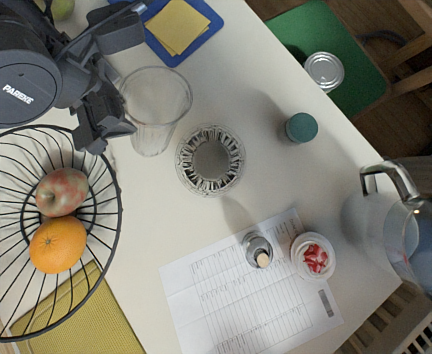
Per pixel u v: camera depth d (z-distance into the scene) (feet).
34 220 1.670
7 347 3.488
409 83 2.705
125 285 1.572
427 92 3.980
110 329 1.508
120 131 1.217
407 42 4.571
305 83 1.901
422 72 2.559
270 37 2.001
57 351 1.478
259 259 1.314
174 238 1.637
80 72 1.006
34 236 1.445
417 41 3.491
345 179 1.724
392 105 4.326
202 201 1.694
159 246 1.626
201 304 1.542
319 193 1.702
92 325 1.512
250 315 1.526
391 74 4.470
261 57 1.958
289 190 1.708
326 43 3.043
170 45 1.955
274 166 1.749
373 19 4.752
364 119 4.267
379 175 1.729
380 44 4.620
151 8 2.058
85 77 1.022
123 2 1.053
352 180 1.722
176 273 1.586
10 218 1.674
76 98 1.013
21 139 1.807
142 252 1.618
